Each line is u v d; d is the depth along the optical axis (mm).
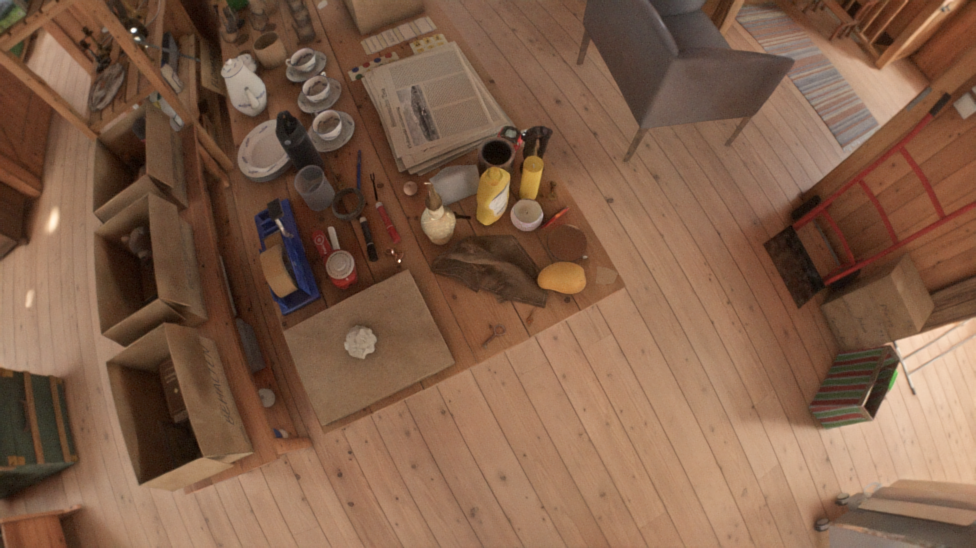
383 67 1221
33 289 1728
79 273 1780
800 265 1916
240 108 1121
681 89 1515
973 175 1009
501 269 1059
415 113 1166
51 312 1695
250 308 1674
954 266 1215
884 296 1411
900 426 1648
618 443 1656
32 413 1268
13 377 1234
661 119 1704
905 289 1324
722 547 1500
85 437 1502
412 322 984
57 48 2448
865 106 2352
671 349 1780
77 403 1552
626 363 1758
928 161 1193
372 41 1294
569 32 2328
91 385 1593
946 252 1240
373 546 1490
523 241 1089
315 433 1626
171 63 1651
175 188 1357
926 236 1326
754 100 1679
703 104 1642
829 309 1791
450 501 1568
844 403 1470
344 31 1315
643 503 1576
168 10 1662
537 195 1128
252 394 1243
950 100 990
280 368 1701
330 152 1156
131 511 1416
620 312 1824
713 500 1573
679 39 1699
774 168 2097
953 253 1205
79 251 1822
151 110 1269
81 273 1781
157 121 1295
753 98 1660
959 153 1037
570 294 1052
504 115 1198
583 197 1982
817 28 2612
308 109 1186
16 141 1729
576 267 1011
